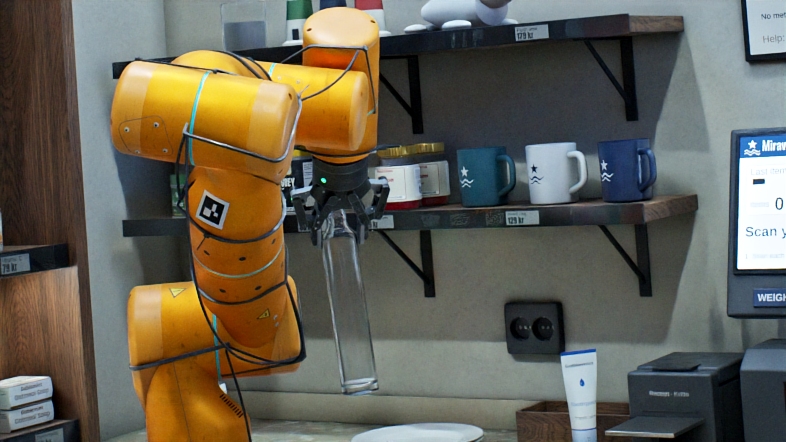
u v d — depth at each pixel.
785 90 2.641
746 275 2.522
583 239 2.819
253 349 2.051
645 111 2.764
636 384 2.540
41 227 2.598
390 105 3.019
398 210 2.845
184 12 3.265
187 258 3.255
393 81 3.017
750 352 2.461
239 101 1.775
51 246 2.542
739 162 2.572
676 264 2.732
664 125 2.746
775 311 2.484
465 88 2.940
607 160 2.643
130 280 3.143
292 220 2.880
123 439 3.034
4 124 2.641
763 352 2.451
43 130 2.598
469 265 2.932
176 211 3.043
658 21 2.651
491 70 2.914
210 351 2.039
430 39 2.742
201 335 2.044
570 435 2.662
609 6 2.800
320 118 2.149
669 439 2.484
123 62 3.080
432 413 2.955
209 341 2.045
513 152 2.890
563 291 2.837
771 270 2.500
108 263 3.099
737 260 2.532
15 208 2.627
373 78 2.254
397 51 2.775
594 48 2.813
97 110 3.113
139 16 3.232
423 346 2.978
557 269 2.843
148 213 3.202
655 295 2.751
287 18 3.029
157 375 2.047
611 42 2.797
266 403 3.142
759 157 2.557
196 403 2.042
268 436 2.972
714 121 2.702
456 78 2.950
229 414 2.061
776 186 2.530
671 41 2.742
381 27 2.884
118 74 3.086
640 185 2.632
